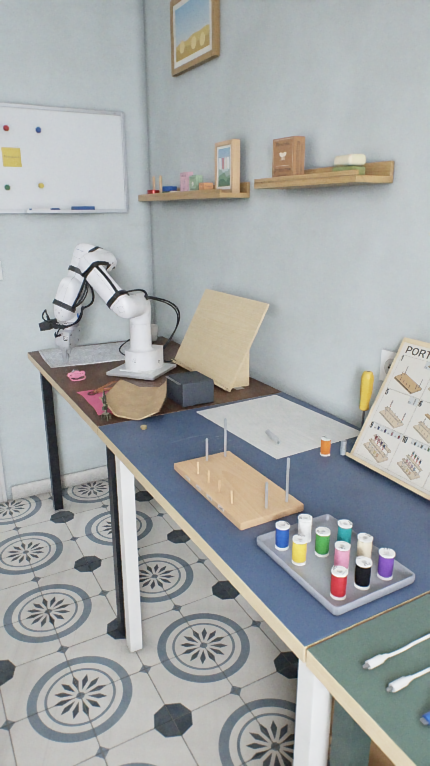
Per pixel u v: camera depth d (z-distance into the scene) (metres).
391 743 0.637
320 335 1.677
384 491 1.196
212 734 1.484
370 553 0.944
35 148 2.342
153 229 2.661
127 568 1.669
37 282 2.497
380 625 0.810
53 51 2.288
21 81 2.261
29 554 2.269
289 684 1.640
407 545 1.003
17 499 2.703
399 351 1.340
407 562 0.955
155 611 1.942
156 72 2.388
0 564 2.205
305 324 1.733
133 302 1.913
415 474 1.197
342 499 1.164
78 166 2.443
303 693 0.869
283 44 1.631
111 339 2.736
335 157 1.393
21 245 2.424
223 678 1.662
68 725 1.512
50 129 2.351
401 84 1.286
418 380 1.269
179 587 2.065
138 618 1.738
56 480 2.563
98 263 1.897
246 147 1.875
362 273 1.484
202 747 1.448
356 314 1.527
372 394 1.518
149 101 2.492
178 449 1.413
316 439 1.468
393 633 0.795
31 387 2.607
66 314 2.056
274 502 1.122
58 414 2.705
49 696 1.603
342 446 1.368
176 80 2.240
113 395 1.744
